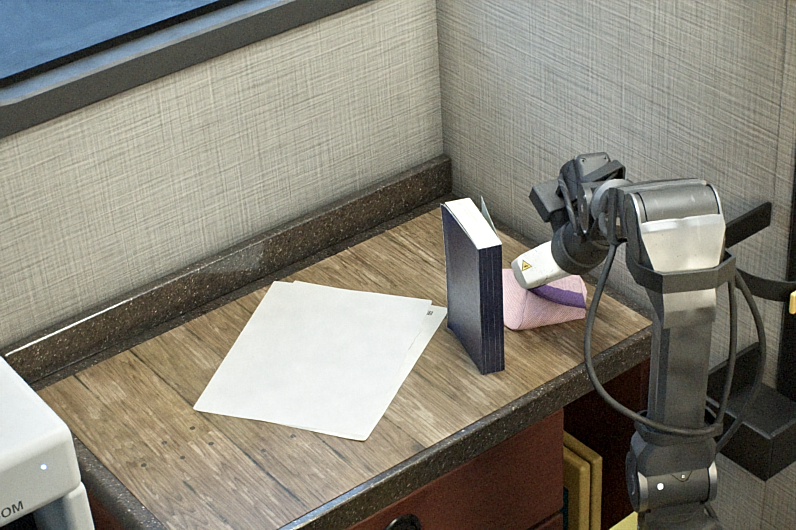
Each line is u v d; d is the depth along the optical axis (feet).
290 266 7.009
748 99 5.693
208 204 6.677
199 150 6.532
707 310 4.818
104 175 6.282
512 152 6.988
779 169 5.694
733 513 6.674
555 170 6.787
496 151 7.082
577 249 6.014
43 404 5.404
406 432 6.008
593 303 5.009
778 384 6.100
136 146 6.324
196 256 6.750
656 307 4.844
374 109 7.050
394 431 6.016
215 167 6.621
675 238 4.776
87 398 6.271
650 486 5.190
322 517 5.657
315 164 6.963
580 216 5.819
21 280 6.228
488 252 5.983
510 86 6.817
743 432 5.715
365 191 7.159
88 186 6.254
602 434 7.121
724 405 5.081
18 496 5.256
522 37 6.621
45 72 6.027
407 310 6.672
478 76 6.976
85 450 6.004
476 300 6.128
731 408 6.040
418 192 7.334
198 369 6.401
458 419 6.058
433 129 7.329
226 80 6.474
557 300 6.570
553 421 6.345
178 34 6.243
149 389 6.303
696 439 5.100
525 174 6.972
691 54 5.844
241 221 6.829
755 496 6.504
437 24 7.075
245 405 6.184
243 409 6.164
